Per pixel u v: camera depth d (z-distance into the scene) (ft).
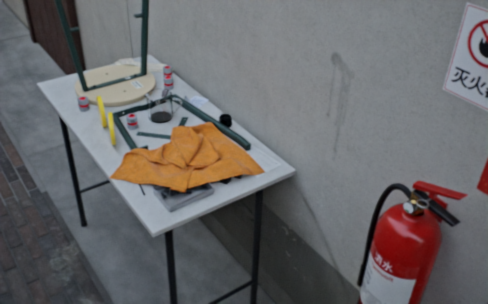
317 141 4.985
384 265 3.864
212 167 5.135
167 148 5.428
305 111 4.993
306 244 5.746
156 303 6.803
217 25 5.849
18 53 12.996
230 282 7.111
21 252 7.503
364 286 4.214
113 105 6.214
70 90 6.553
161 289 6.993
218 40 5.935
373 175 4.476
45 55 12.926
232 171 5.087
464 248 3.892
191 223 8.056
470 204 3.718
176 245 7.665
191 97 6.456
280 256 6.335
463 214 3.799
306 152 5.193
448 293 4.177
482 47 3.249
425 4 3.504
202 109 6.221
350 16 4.111
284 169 5.271
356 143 4.528
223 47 5.892
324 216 5.285
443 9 3.402
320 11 4.379
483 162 3.517
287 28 4.820
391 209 3.866
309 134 5.056
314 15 4.457
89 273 7.218
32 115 10.589
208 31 6.061
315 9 4.423
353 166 4.659
